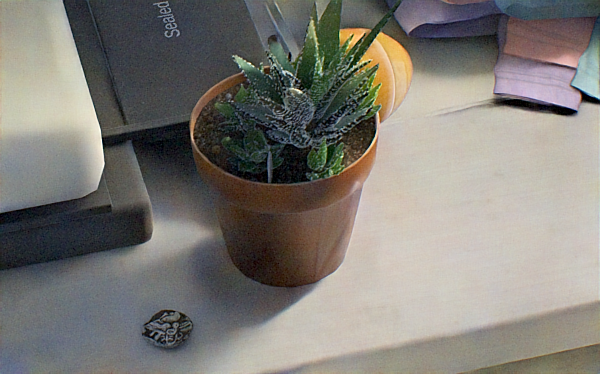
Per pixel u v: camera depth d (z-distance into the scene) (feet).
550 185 2.994
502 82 3.190
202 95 3.096
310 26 2.670
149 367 2.744
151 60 3.184
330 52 2.704
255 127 2.778
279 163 2.678
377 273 2.864
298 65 2.681
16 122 2.787
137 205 2.893
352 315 2.796
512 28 3.275
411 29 3.283
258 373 2.720
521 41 3.261
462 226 2.934
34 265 2.940
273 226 2.733
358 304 2.814
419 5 3.303
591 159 3.037
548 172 3.020
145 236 2.924
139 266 2.920
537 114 3.141
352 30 3.058
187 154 3.129
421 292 2.823
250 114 2.670
